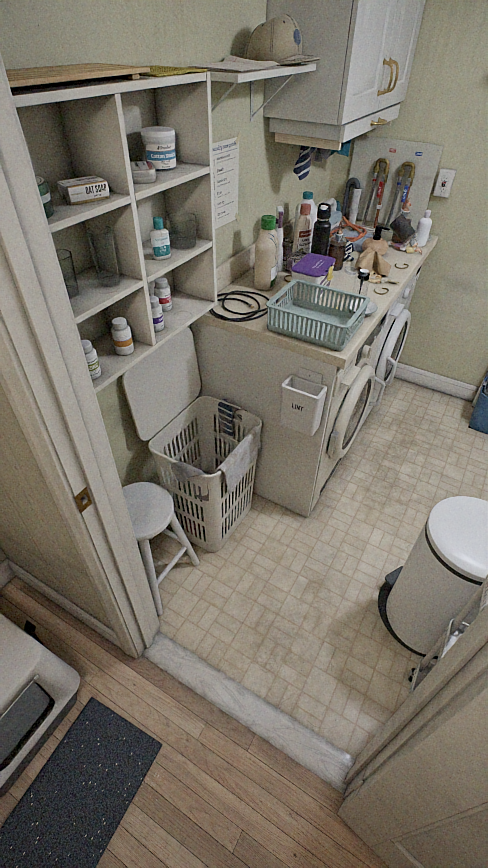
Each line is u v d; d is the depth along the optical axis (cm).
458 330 257.9
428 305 258.1
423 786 80.2
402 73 192.3
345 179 240.7
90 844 126.7
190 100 115.3
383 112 186.9
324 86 151.8
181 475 161.0
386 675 161.8
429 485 228.3
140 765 140.3
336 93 151.3
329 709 153.6
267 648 168.0
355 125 165.8
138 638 157.9
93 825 129.7
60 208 94.6
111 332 123.6
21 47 87.8
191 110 116.7
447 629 127.8
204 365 185.1
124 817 132.0
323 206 222.2
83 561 120.7
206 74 109.6
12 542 159.3
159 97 119.0
